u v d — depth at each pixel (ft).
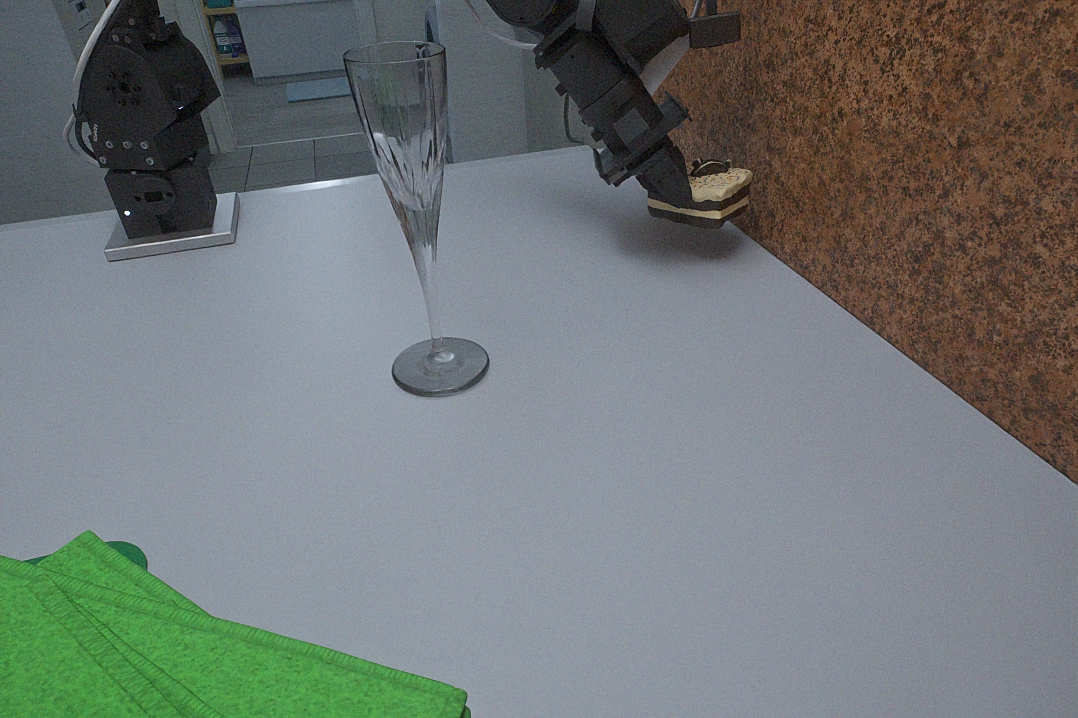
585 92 2.061
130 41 2.182
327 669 0.874
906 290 1.784
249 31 16.262
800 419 1.638
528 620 1.230
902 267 1.782
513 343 1.948
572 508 1.439
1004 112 1.434
